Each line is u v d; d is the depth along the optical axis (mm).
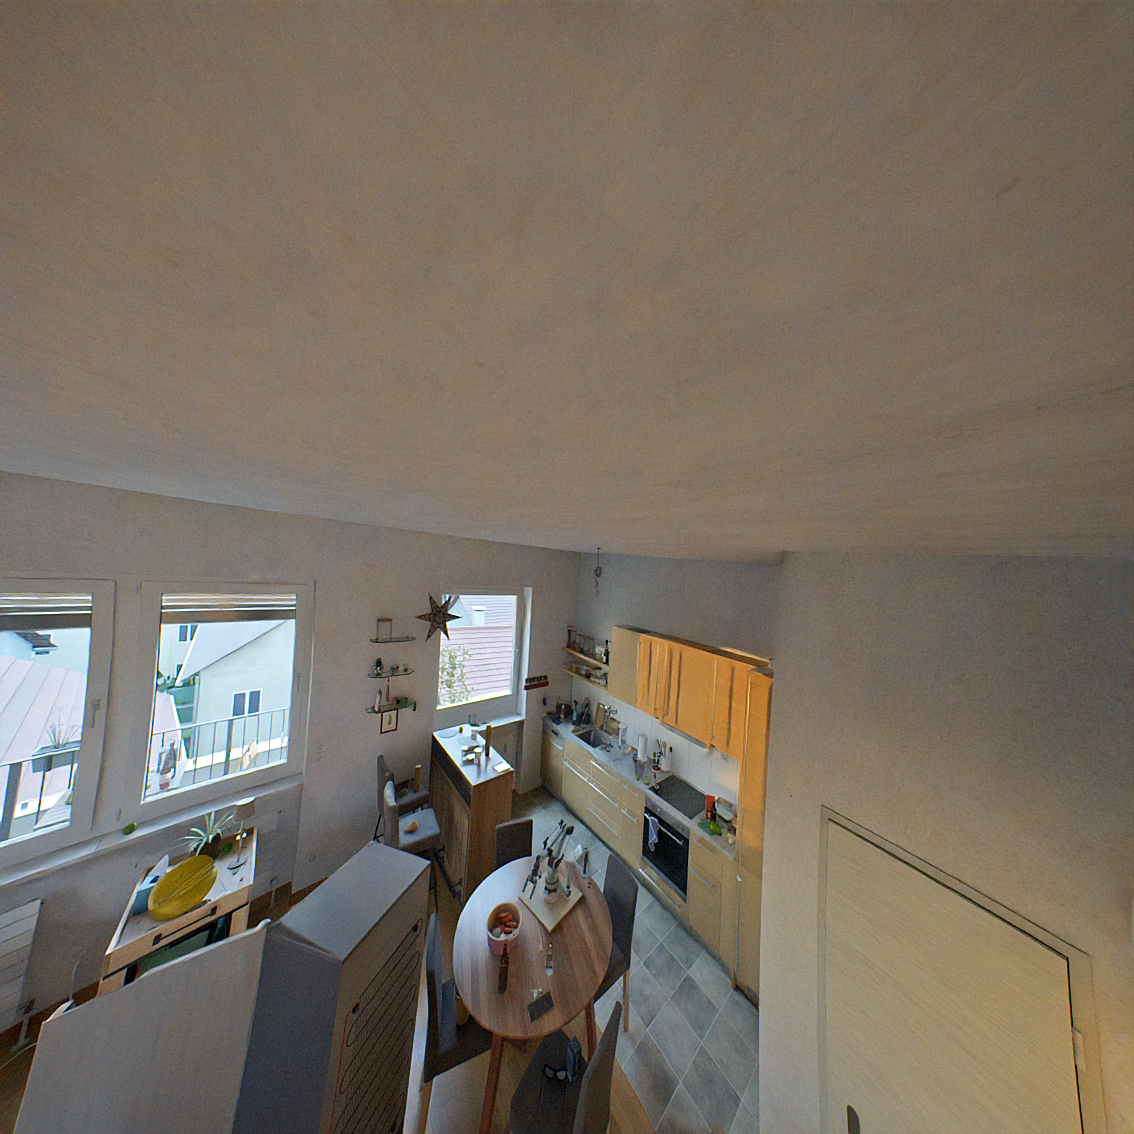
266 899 3779
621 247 199
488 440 549
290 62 153
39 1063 1715
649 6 123
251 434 708
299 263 248
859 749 1716
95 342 435
